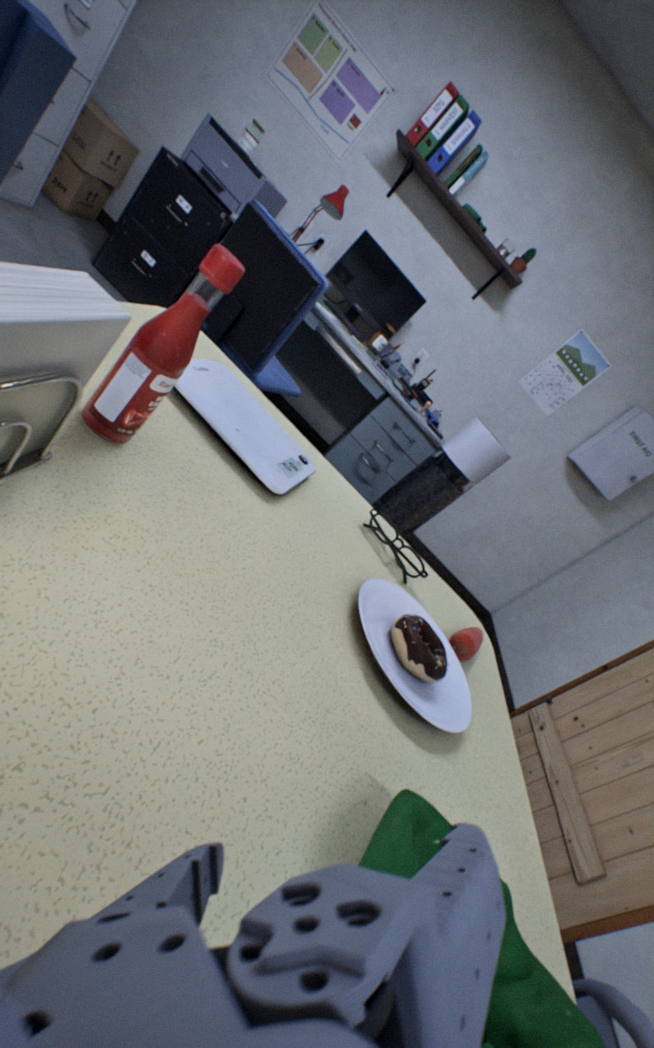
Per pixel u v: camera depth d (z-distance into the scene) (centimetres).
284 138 258.8
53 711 23.0
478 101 237.1
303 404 314.7
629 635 240.3
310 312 221.6
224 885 23.6
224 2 241.0
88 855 20.3
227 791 27.1
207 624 34.4
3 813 19.2
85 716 24.0
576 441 291.0
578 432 288.7
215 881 12.0
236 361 177.3
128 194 284.9
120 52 257.8
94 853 20.5
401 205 260.5
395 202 260.5
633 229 245.2
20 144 36.6
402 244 267.7
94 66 203.4
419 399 279.8
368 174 257.9
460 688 56.3
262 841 26.7
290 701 35.6
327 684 40.3
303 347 291.3
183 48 251.8
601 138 233.7
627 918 153.6
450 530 329.6
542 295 264.4
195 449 49.5
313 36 239.3
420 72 237.0
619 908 157.5
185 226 229.0
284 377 205.7
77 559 29.7
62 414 31.2
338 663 43.6
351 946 5.3
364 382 229.3
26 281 22.2
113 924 6.3
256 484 54.7
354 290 261.7
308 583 48.9
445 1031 6.3
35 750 21.4
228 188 228.9
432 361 288.9
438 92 238.7
